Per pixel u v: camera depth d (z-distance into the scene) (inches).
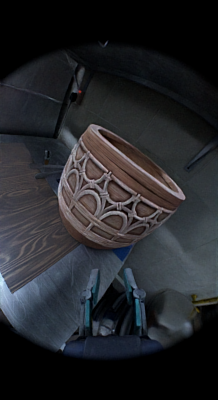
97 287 4.60
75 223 8.42
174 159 14.86
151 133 15.59
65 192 8.41
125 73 13.38
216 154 11.08
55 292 7.66
